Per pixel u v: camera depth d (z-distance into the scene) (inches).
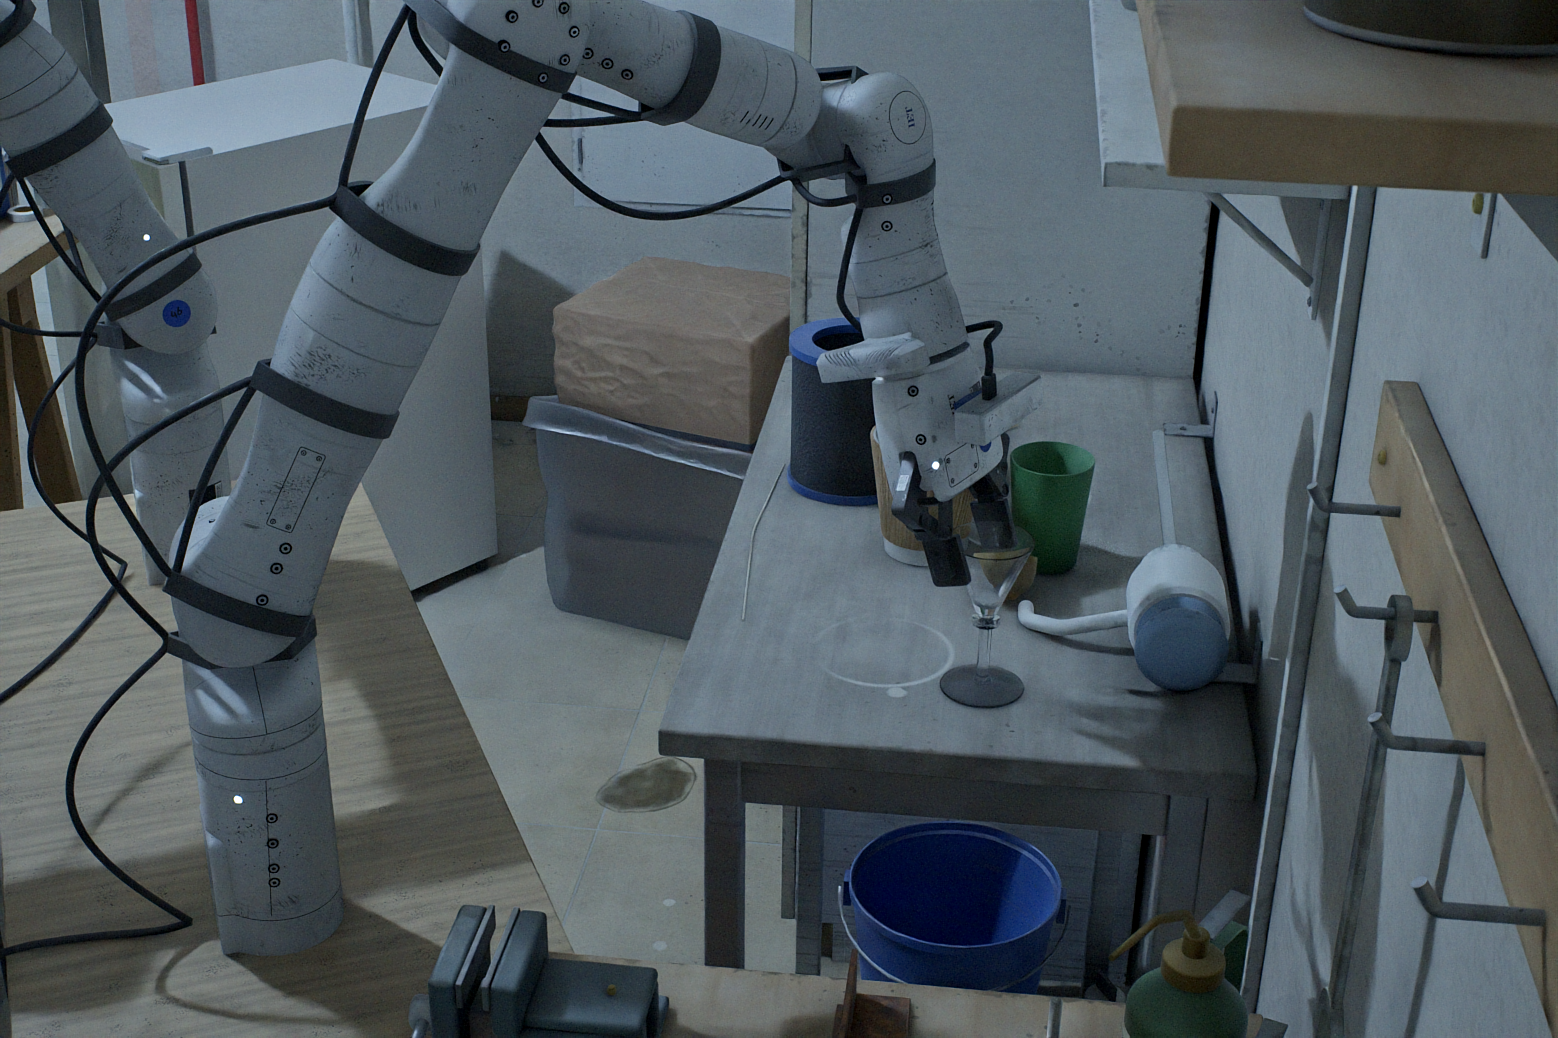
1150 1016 46.98
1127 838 97.46
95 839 61.64
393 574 77.95
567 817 114.35
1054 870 93.59
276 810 54.68
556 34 47.53
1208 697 61.87
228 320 118.88
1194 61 20.30
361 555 79.39
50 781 64.51
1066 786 58.87
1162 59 20.52
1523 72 20.13
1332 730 48.56
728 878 63.23
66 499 115.90
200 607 50.94
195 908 58.59
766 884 108.82
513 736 122.08
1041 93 82.38
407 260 48.67
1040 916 94.87
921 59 82.39
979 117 83.13
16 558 78.75
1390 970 39.97
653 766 119.22
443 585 139.77
